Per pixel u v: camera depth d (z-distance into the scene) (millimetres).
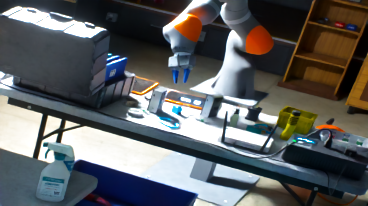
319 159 2579
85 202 3009
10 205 2167
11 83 2891
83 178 2457
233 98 3553
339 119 5606
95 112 2747
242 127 2914
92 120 2753
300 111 3058
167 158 4076
